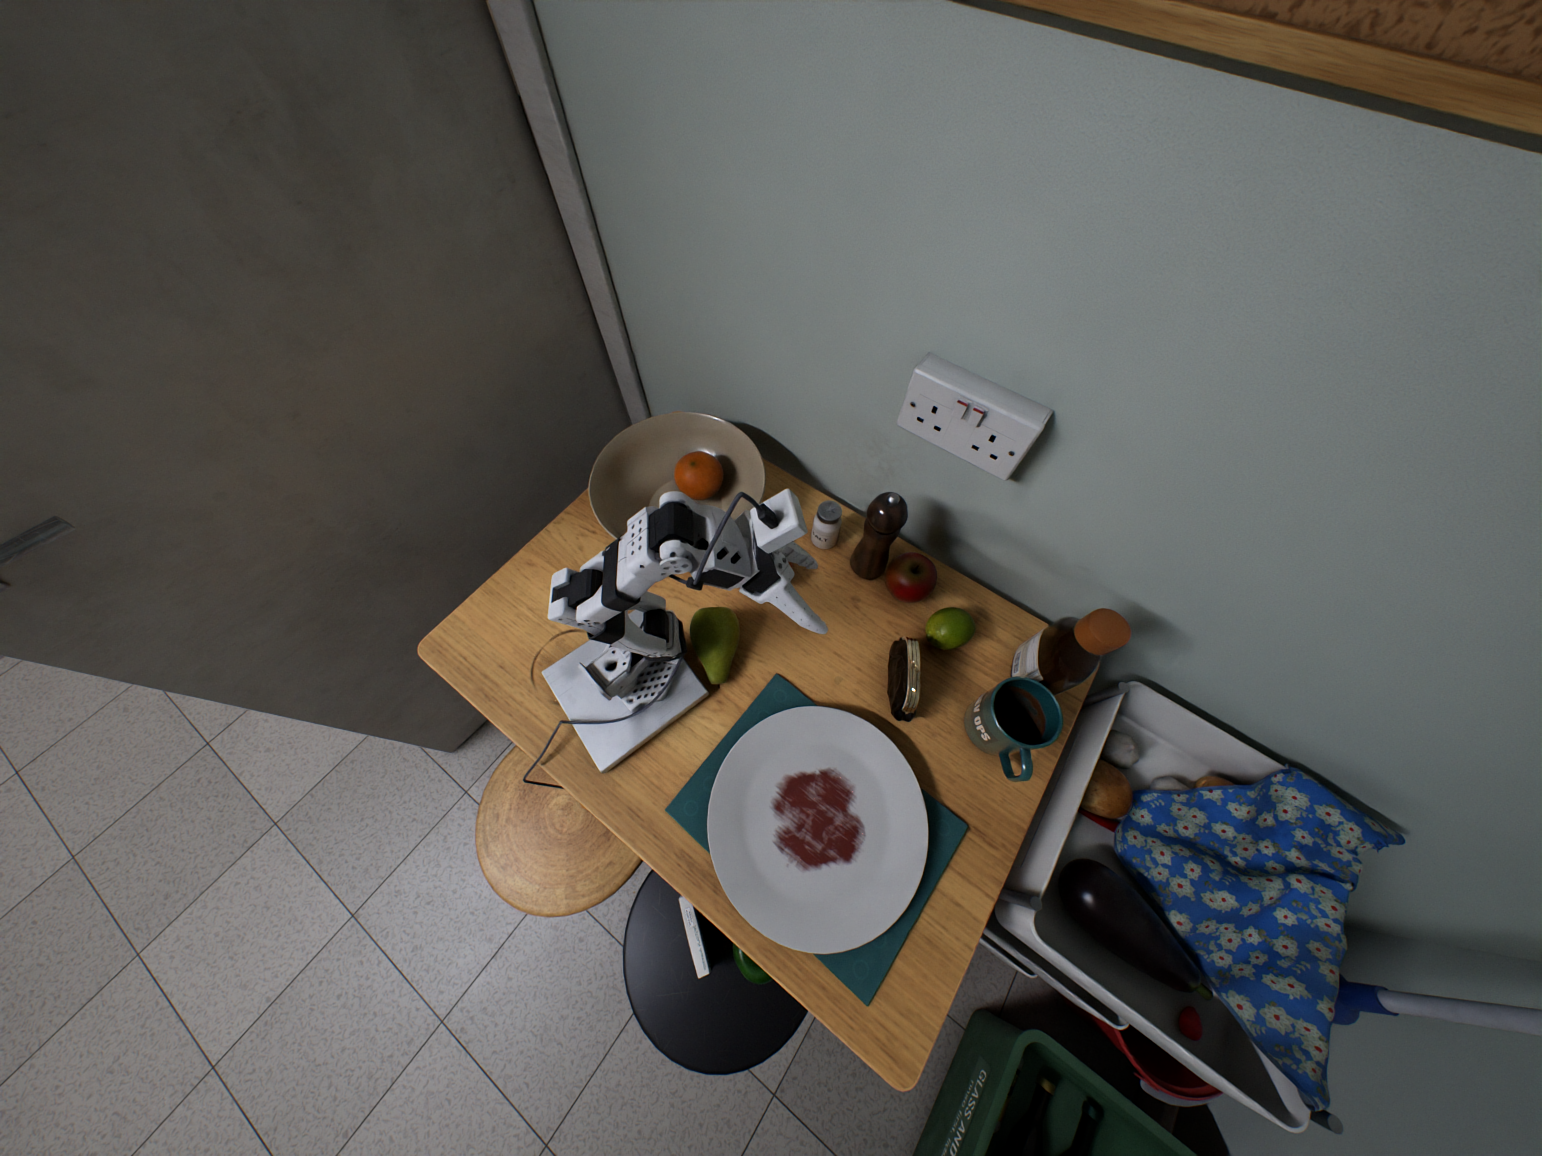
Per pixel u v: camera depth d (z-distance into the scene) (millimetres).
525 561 764
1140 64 308
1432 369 329
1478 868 615
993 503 651
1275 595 511
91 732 1352
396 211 588
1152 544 554
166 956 1135
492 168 637
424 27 519
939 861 585
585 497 818
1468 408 333
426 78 542
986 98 363
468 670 688
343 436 684
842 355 620
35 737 1345
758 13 408
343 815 1267
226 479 611
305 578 756
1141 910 589
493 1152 999
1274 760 690
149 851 1228
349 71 497
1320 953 553
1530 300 286
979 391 518
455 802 1283
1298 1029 525
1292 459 414
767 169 501
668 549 372
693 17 440
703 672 689
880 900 554
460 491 878
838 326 591
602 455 752
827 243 521
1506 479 347
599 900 814
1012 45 335
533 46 542
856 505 841
